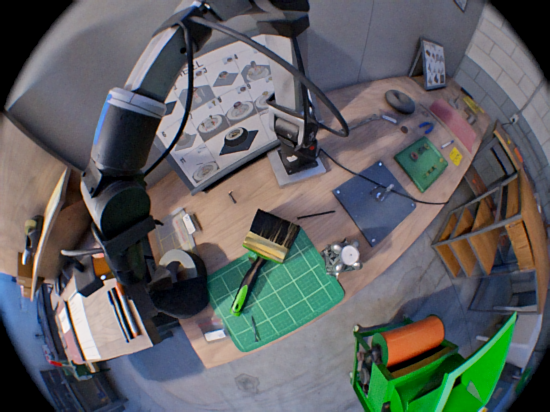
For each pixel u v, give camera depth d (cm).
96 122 20.4
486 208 72.9
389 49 42.7
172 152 35.9
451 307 93.9
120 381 82.0
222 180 47.7
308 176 44.0
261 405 85.8
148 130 9.5
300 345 104.2
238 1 5.9
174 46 6.6
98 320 25.1
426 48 38.9
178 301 30.0
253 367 99.9
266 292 37.4
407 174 43.5
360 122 50.2
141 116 8.2
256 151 45.5
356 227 40.6
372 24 29.5
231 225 43.4
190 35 6.3
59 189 15.7
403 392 34.0
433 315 65.1
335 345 101.6
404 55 47.4
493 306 75.3
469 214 94.4
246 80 33.3
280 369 98.4
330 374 93.3
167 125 31.5
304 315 35.1
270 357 102.4
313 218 42.2
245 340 34.0
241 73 31.6
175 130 33.2
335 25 29.4
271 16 10.4
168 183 49.7
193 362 101.5
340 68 48.0
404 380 39.6
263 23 12.1
